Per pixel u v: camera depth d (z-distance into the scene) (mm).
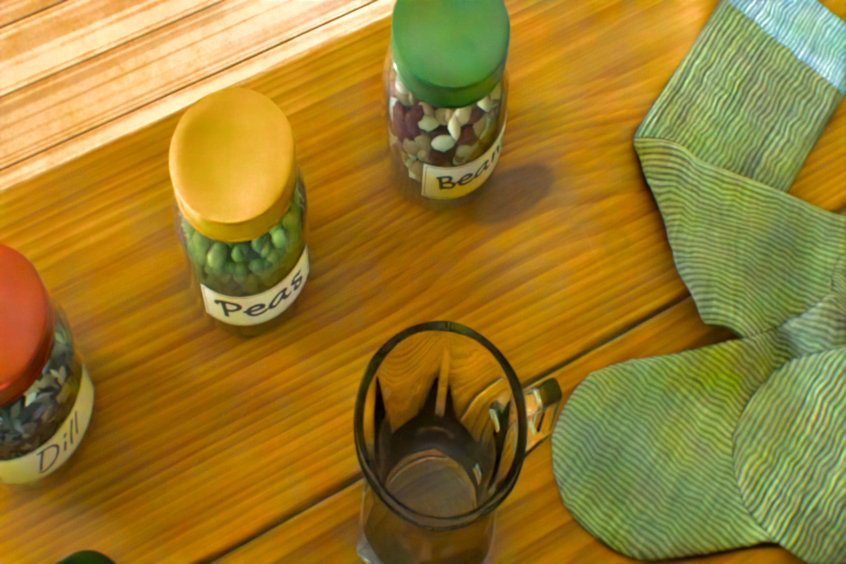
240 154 487
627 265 572
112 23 1510
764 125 601
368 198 579
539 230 577
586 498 523
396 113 546
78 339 544
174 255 563
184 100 1472
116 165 579
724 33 621
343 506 521
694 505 524
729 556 520
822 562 517
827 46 621
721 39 620
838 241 576
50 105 1460
